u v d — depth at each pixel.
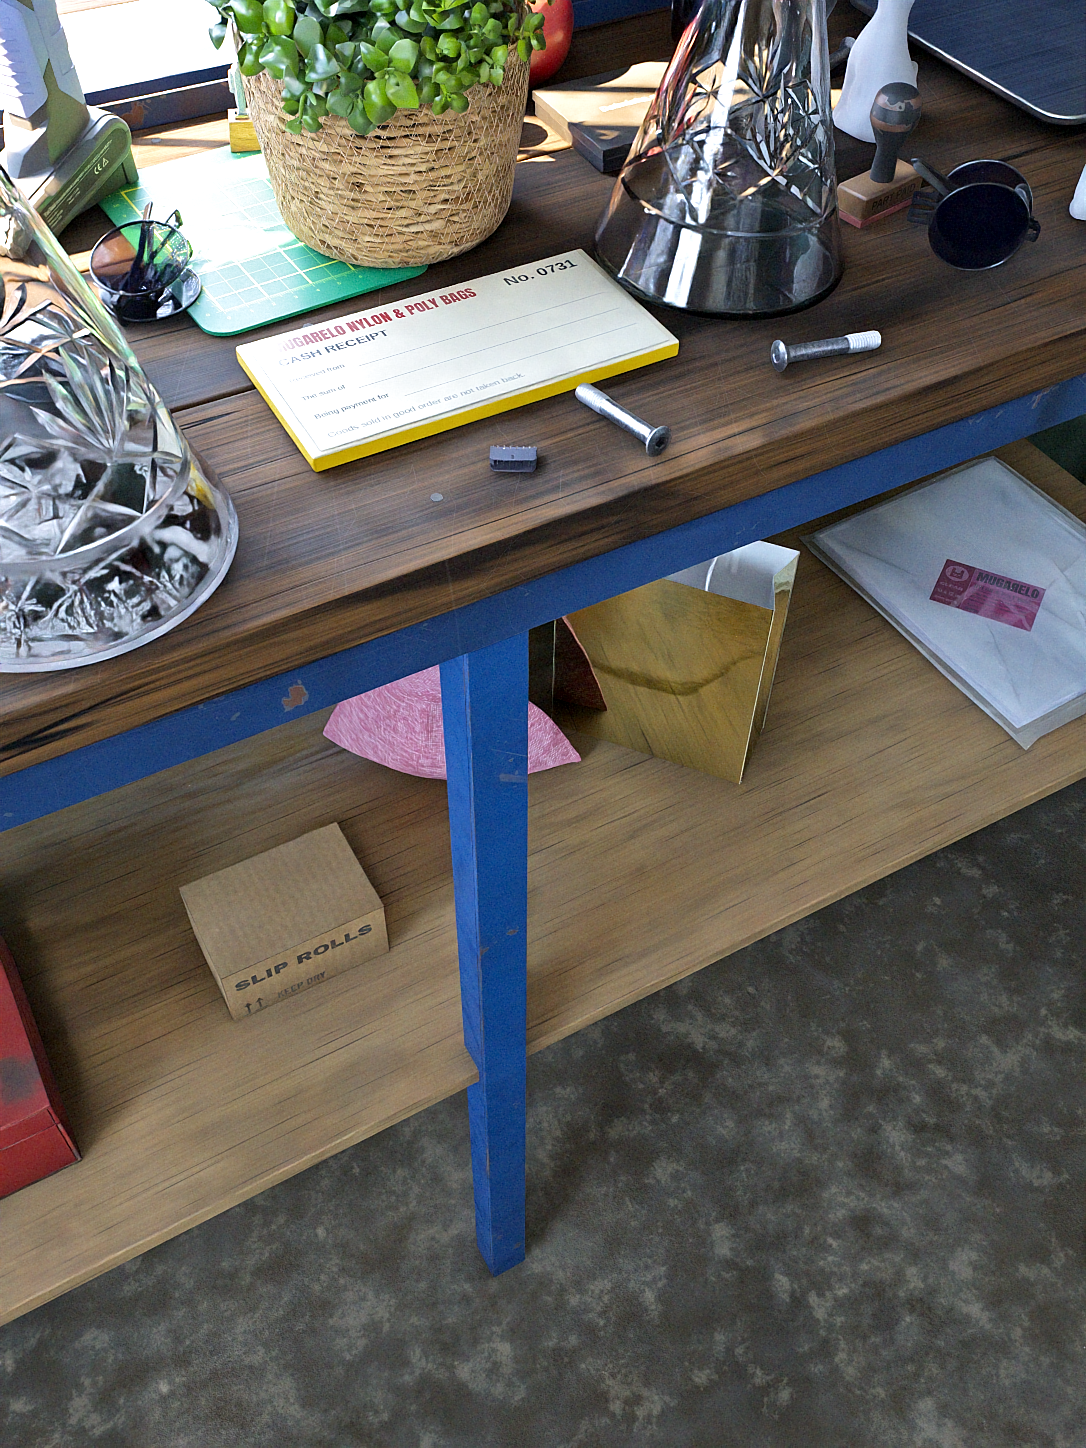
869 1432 1.241
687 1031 1.497
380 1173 1.389
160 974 1.062
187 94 0.840
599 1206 1.369
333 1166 1.393
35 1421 1.239
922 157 0.833
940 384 0.685
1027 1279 1.331
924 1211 1.372
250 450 0.640
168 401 0.664
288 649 0.582
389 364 0.668
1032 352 0.706
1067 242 0.769
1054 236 0.774
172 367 0.682
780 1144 1.415
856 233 0.774
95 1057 1.016
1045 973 1.552
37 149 0.736
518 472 0.632
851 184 0.773
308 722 1.234
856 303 0.728
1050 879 1.637
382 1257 1.334
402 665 0.638
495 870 0.810
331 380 0.659
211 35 0.672
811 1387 1.264
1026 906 1.611
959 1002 1.526
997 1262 1.341
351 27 0.649
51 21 0.710
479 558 0.602
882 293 0.734
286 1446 1.227
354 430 0.634
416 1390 1.257
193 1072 1.009
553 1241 1.346
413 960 1.073
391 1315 1.299
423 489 0.623
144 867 1.128
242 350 0.676
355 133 0.663
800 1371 1.273
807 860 1.141
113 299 0.690
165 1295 1.309
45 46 0.712
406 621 0.607
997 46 0.890
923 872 1.641
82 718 0.550
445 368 0.667
